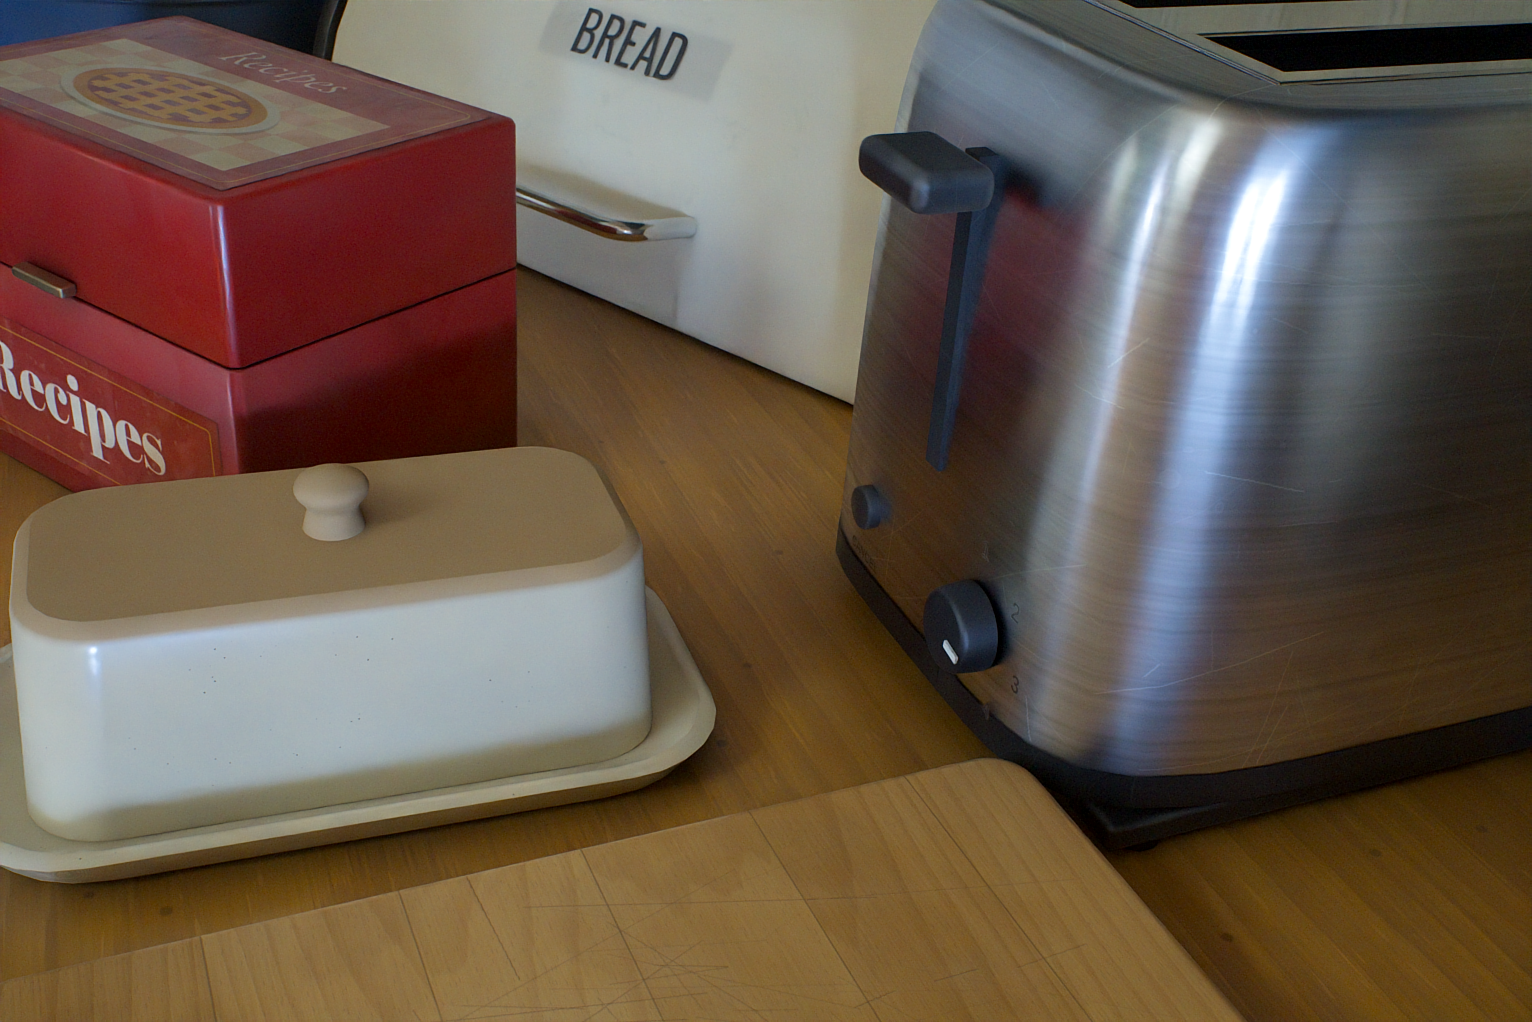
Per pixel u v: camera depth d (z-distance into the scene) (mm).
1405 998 386
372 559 402
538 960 349
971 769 415
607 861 377
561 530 419
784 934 361
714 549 542
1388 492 386
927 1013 344
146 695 379
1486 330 373
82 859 378
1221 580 385
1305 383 363
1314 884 419
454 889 366
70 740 380
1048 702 412
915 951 359
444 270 515
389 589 392
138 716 381
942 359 426
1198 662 397
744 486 580
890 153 390
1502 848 436
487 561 404
